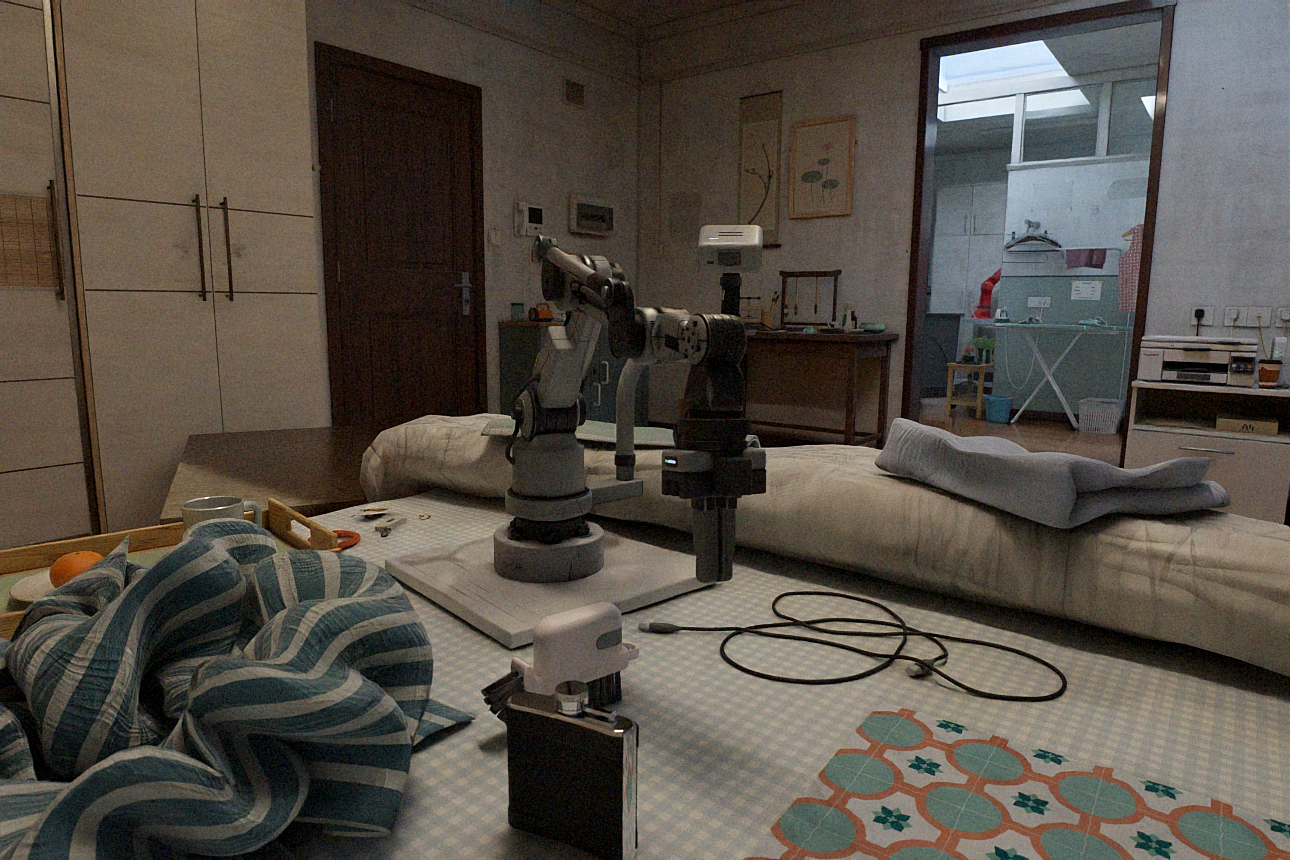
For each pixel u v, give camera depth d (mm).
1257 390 3066
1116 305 6013
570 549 961
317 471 2094
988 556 889
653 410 5598
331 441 2558
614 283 658
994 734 662
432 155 4101
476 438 1399
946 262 8857
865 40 4344
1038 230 6290
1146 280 3648
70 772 525
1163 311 3632
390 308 3999
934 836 529
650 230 5423
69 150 2338
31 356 2333
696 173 5137
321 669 518
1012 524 877
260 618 620
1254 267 3397
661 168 5304
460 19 4123
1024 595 862
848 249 4558
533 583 957
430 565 1019
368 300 3895
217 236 2711
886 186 4374
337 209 3710
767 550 1124
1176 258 3574
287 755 514
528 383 953
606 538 1148
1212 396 3538
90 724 523
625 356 679
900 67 4244
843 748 636
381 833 498
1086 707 708
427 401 4247
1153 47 5325
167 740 506
